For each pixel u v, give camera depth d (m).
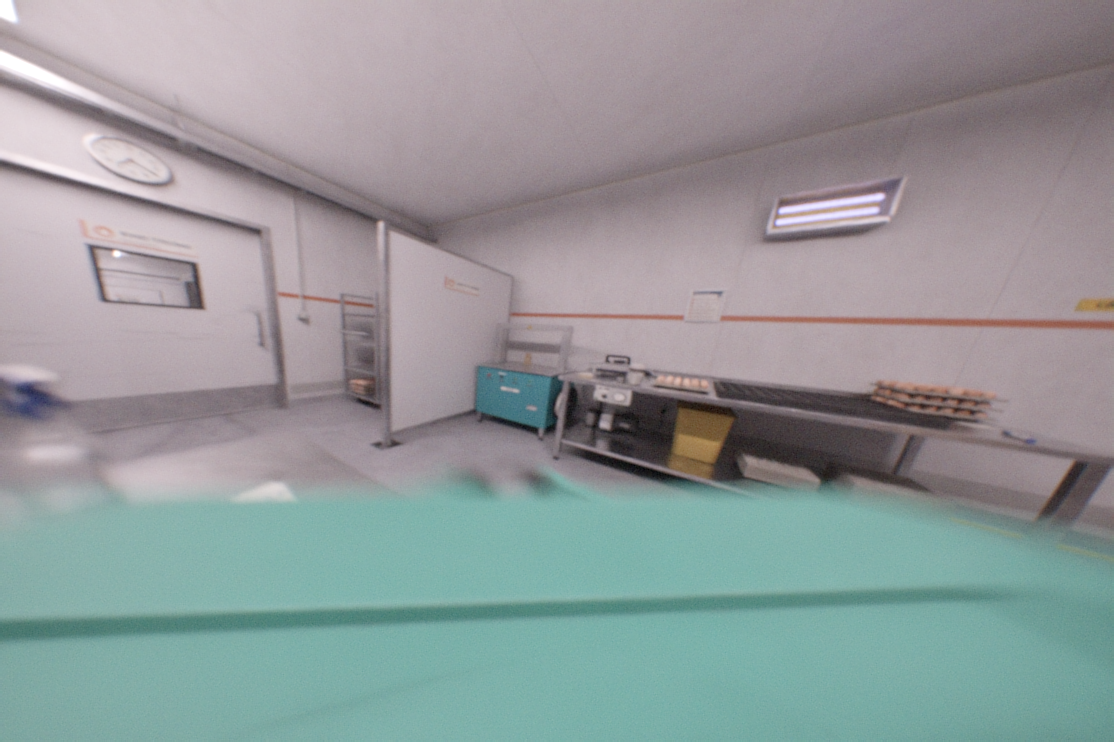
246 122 1.826
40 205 1.537
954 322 1.428
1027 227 1.282
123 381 1.889
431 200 2.746
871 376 1.611
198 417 2.238
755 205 1.779
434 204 2.829
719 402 1.314
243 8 1.154
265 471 0.422
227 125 1.867
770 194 1.734
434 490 0.081
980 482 1.451
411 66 1.358
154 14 1.201
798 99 1.393
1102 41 1.065
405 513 0.052
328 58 1.346
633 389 1.523
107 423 1.871
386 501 0.057
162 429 1.963
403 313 1.835
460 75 1.388
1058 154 1.218
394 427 1.970
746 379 1.931
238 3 1.137
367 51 1.299
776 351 1.824
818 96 1.370
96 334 1.766
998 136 1.289
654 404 2.287
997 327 1.362
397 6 1.109
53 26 1.282
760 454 1.609
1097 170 1.177
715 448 1.612
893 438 1.599
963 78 1.237
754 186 1.768
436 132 1.799
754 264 1.822
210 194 1.962
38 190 1.524
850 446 1.699
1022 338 1.329
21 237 1.513
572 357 2.631
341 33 1.226
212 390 2.256
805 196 1.598
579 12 1.087
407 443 2.010
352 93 1.540
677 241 2.038
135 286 9.222
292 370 2.597
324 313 2.717
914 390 1.318
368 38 1.240
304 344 2.633
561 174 2.165
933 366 1.485
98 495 0.056
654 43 1.180
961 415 1.208
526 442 2.183
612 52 1.228
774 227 1.653
